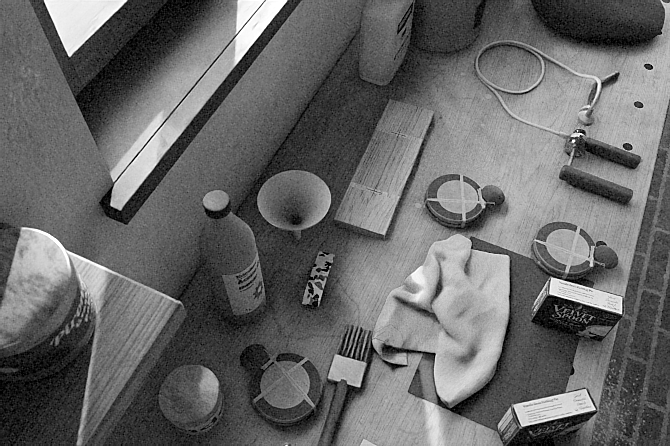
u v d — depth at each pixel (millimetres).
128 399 506
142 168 745
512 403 915
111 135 773
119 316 530
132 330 523
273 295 1010
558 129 1212
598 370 945
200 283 1021
